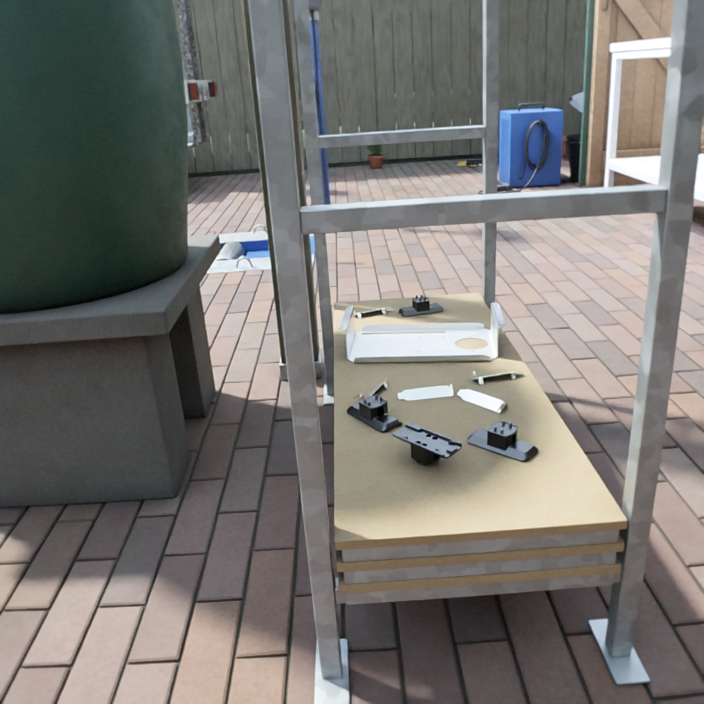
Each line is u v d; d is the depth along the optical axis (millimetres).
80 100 928
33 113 901
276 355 1752
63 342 1053
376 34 4892
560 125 3745
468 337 1210
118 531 1094
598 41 3413
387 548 713
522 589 740
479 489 777
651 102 3547
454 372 1080
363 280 2335
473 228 2980
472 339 1205
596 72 3471
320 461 675
